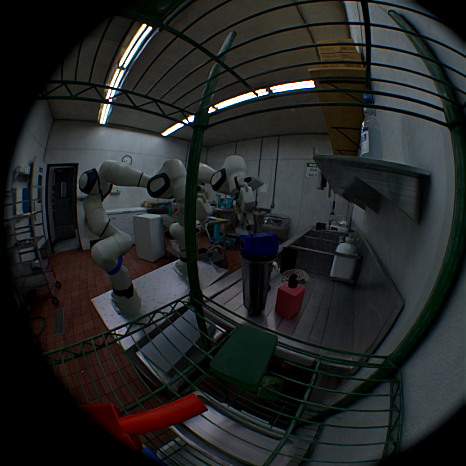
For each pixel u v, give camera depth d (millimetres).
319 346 193
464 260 77
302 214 3867
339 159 256
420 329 105
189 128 3300
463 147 61
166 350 652
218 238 3471
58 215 1335
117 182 406
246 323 467
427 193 192
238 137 4193
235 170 550
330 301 622
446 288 89
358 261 775
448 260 95
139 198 3238
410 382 64
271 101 2209
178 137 3853
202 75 1368
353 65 481
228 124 3256
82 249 1686
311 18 427
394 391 77
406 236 280
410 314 166
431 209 177
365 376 190
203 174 713
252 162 4338
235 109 2526
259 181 534
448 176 118
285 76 1482
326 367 288
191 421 122
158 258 2404
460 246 80
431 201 177
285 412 454
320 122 2780
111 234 434
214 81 218
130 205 3012
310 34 657
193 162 248
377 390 116
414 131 212
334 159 261
